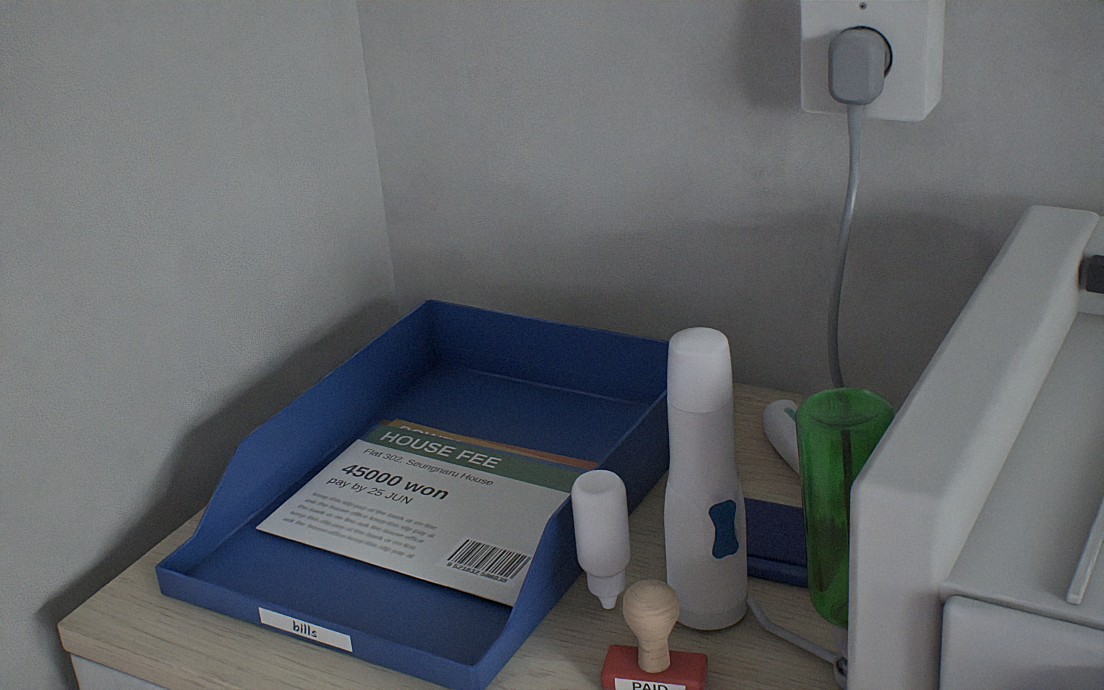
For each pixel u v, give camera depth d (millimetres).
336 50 1164
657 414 1002
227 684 869
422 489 1025
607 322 1186
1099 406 765
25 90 900
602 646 869
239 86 1070
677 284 1136
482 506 999
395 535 977
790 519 946
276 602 931
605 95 1096
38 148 916
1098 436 739
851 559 664
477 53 1138
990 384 713
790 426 1030
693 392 805
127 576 976
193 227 1051
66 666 1007
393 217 1254
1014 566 651
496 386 1161
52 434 963
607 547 864
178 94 1017
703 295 1128
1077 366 804
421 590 929
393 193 1243
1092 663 608
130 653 907
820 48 954
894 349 1065
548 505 993
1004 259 837
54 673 998
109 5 949
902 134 992
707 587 855
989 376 720
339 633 875
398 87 1191
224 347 1100
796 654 848
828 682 824
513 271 1213
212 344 1088
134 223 999
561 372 1141
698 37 1037
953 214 998
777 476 1017
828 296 1074
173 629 920
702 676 816
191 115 1031
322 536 983
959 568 653
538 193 1166
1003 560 655
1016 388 724
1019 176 963
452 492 1018
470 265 1234
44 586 978
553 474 1028
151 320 1028
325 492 1032
